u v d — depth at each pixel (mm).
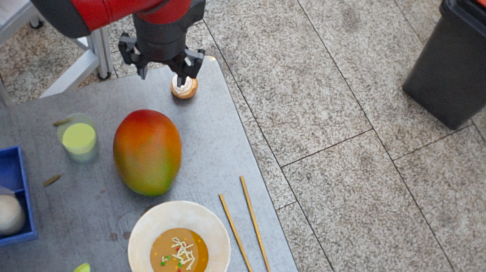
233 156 1044
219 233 933
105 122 1043
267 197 1021
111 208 983
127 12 722
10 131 1016
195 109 1072
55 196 980
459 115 1629
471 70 1453
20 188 974
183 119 1062
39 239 949
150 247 945
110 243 960
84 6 679
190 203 933
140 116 957
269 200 1020
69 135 978
